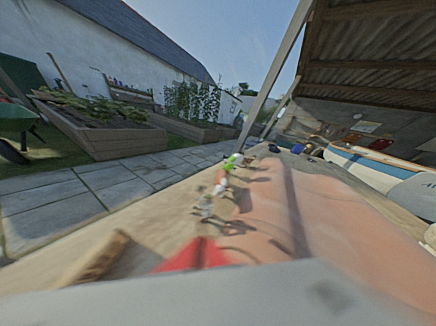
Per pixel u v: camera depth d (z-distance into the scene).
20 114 1.095
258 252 0.147
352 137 3.733
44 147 1.254
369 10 1.181
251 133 6.952
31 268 0.118
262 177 0.384
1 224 0.576
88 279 0.101
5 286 0.105
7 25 2.027
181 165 1.542
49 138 1.462
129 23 3.485
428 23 1.250
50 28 2.321
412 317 0.137
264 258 0.139
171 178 1.226
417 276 0.171
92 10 2.648
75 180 0.928
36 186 0.806
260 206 0.238
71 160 1.150
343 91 3.072
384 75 2.158
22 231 0.565
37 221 0.617
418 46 1.494
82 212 0.709
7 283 0.107
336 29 1.516
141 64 3.731
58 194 0.785
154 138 1.601
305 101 3.979
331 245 0.210
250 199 0.270
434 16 1.175
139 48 3.482
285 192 0.306
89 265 0.101
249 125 1.560
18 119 0.840
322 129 4.007
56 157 1.144
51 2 2.192
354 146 2.746
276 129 4.901
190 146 2.390
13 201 0.684
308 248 0.188
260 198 0.266
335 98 3.651
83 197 0.804
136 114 1.383
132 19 3.714
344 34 1.569
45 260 0.125
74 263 0.127
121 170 1.172
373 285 0.163
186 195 0.263
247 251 0.150
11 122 0.844
